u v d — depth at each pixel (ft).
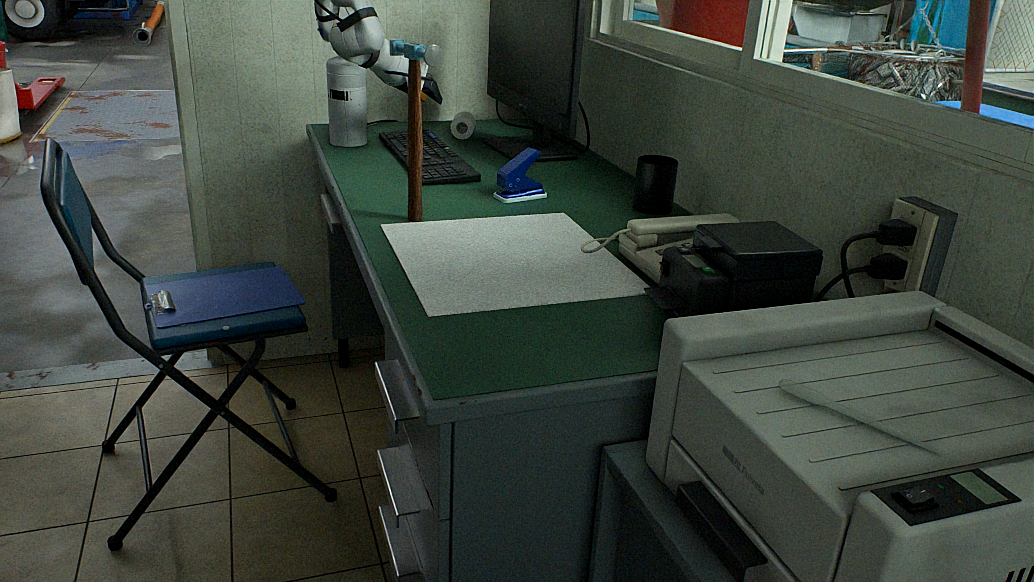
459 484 3.302
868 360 2.873
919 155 3.518
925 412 2.563
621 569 3.433
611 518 3.399
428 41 7.349
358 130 6.417
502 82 6.753
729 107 4.839
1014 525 2.037
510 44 6.505
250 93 7.043
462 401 3.076
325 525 5.930
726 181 4.937
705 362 2.804
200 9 6.658
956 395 2.675
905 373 2.797
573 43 5.511
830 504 2.131
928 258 3.403
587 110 6.794
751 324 2.888
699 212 5.262
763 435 2.406
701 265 3.629
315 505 6.128
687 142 5.326
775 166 4.472
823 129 4.080
